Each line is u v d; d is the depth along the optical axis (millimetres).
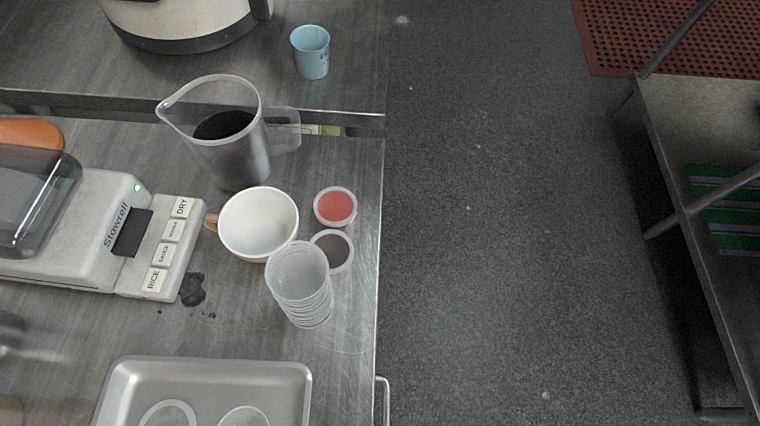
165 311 514
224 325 509
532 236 1589
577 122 1877
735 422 1303
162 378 475
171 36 667
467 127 1836
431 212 1621
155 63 716
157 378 475
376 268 553
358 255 560
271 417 462
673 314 1464
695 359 1392
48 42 730
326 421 463
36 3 778
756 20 2275
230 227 535
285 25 777
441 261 1524
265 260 502
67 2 783
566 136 1835
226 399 468
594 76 2025
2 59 706
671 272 1541
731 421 1193
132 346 492
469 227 1596
